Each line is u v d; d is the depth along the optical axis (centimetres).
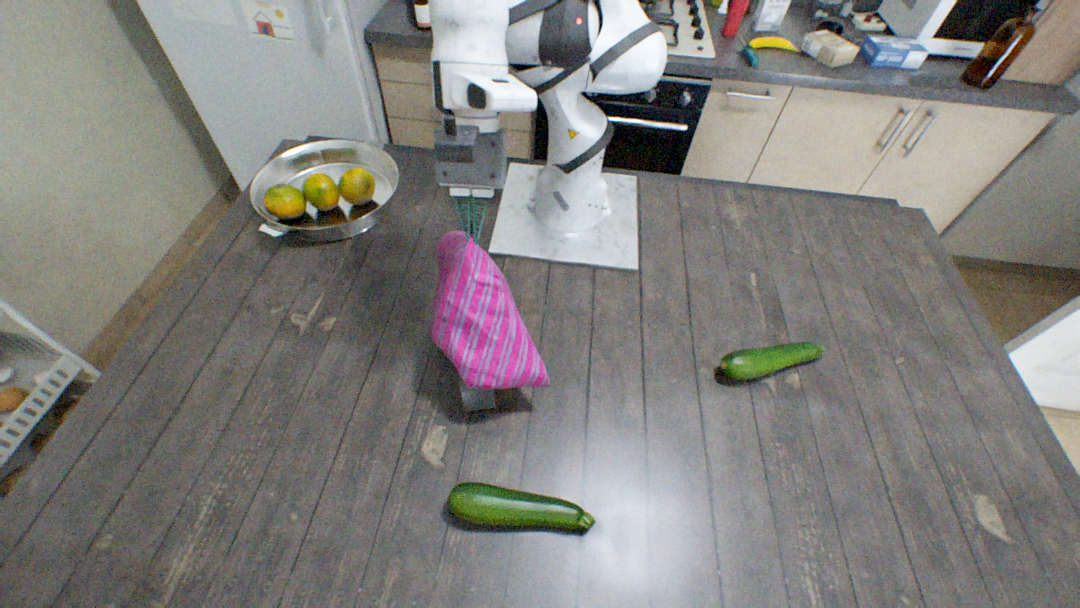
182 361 79.6
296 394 76.9
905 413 79.8
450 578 62.0
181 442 71.3
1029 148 178.6
